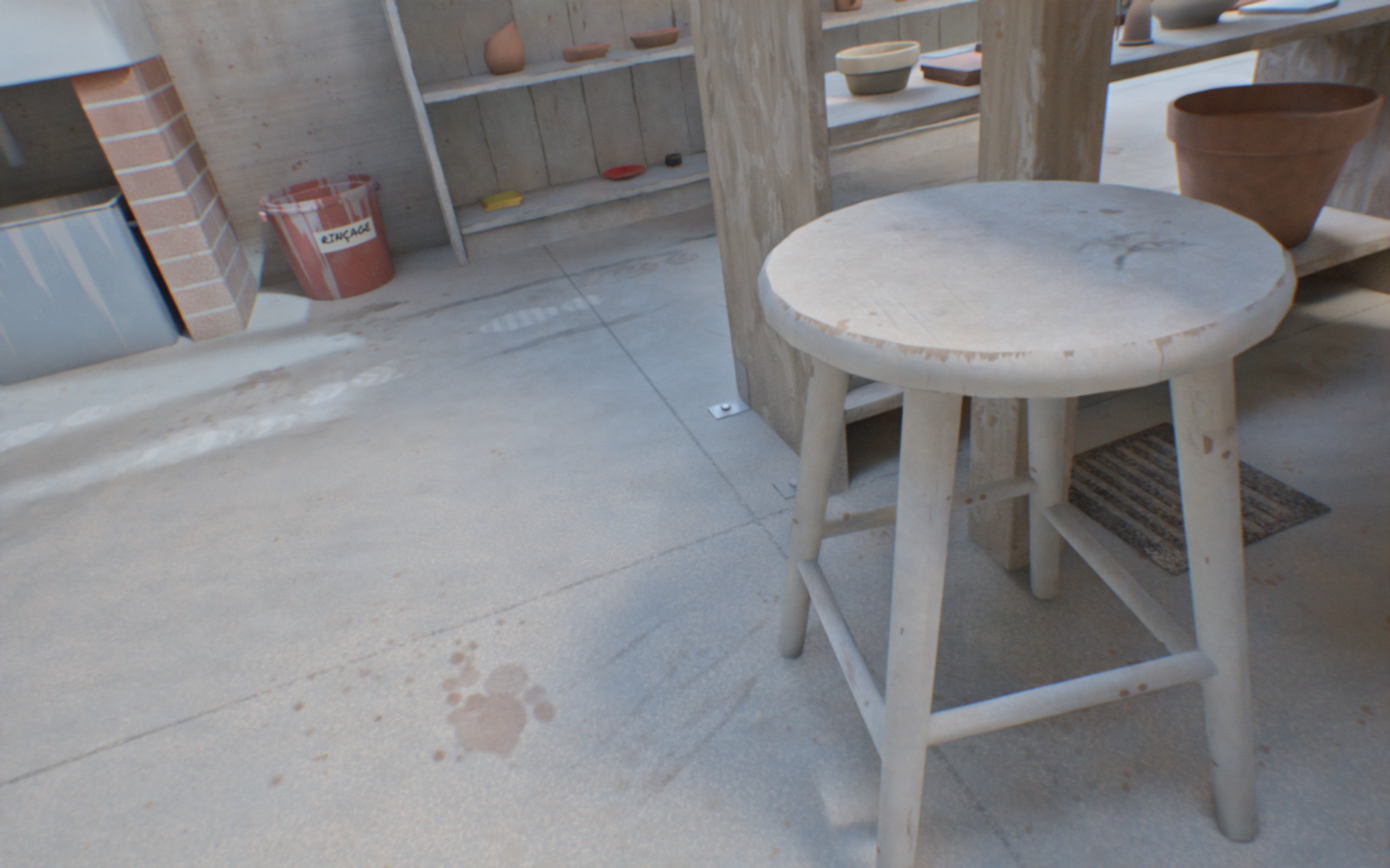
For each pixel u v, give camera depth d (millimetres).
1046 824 655
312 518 1181
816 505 712
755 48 912
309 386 1587
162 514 1245
